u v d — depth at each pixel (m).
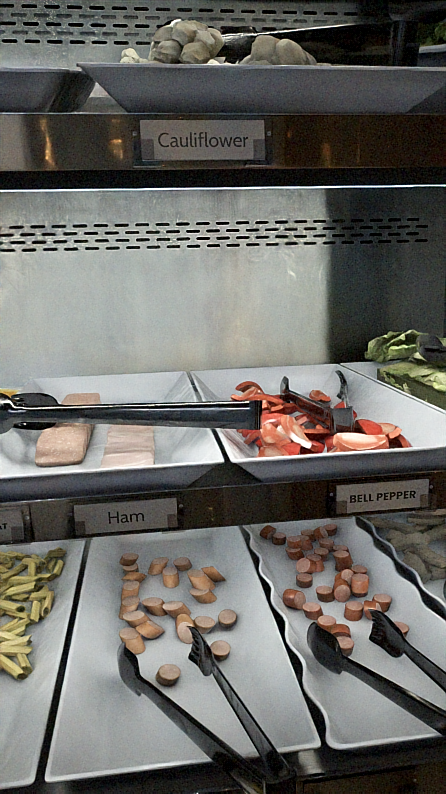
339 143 0.405
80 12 0.826
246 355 0.953
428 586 0.755
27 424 0.646
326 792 0.469
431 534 0.864
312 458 0.476
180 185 0.438
